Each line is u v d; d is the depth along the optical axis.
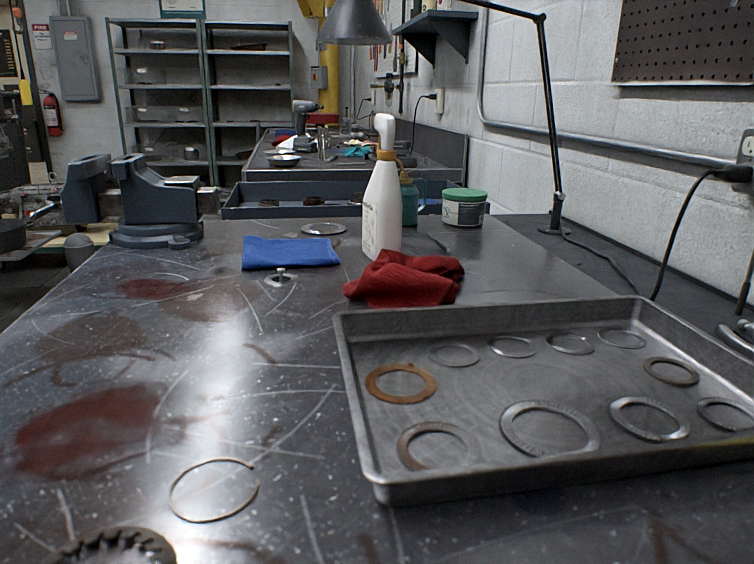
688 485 0.416
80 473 0.417
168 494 0.397
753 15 0.726
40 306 0.741
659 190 0.981
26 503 0.384
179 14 5.016
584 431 0.479
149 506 0.386
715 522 0.378
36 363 0.585
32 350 0.614
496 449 0.453
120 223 1.056
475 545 0.359
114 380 0.556
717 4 0.790
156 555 0.337
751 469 0.434
